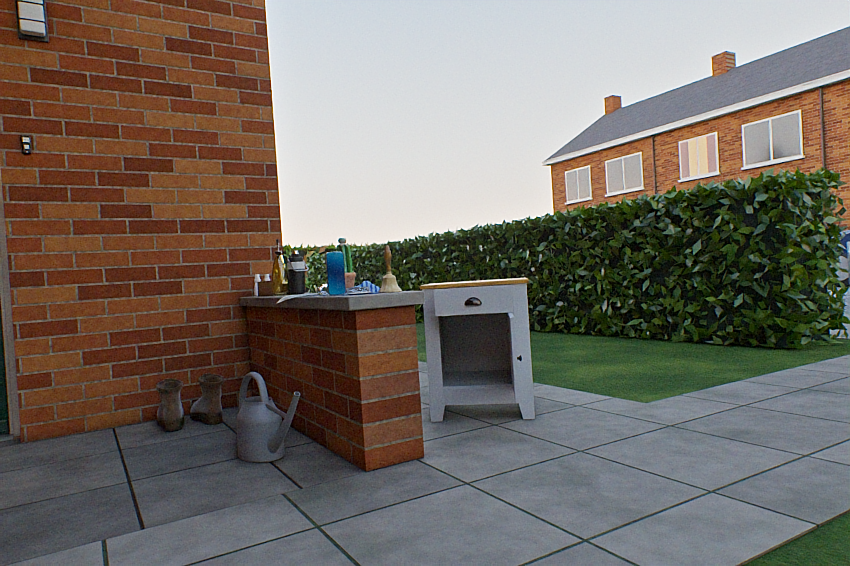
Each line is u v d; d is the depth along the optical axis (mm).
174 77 2912
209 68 2997
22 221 2587
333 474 1867
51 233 2639
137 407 2799
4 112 2564
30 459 2301
